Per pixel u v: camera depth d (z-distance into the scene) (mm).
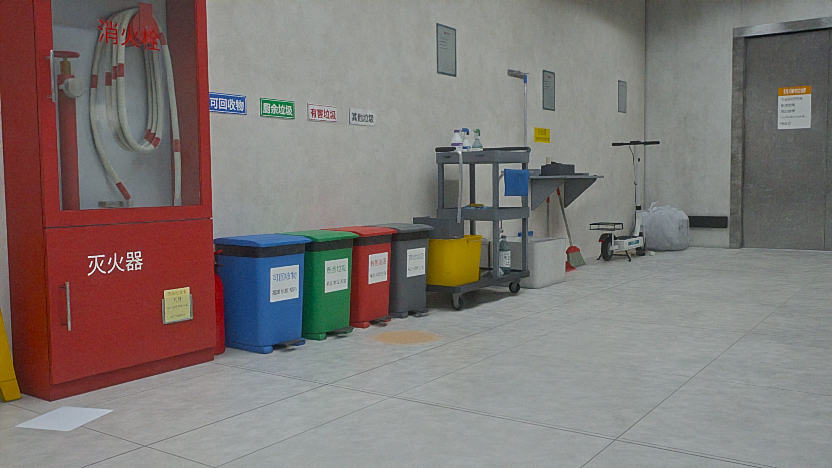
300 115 3930
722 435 2189
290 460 2032
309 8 3963
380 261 3941
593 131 7226
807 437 2164
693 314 4143
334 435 2229
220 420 2381
